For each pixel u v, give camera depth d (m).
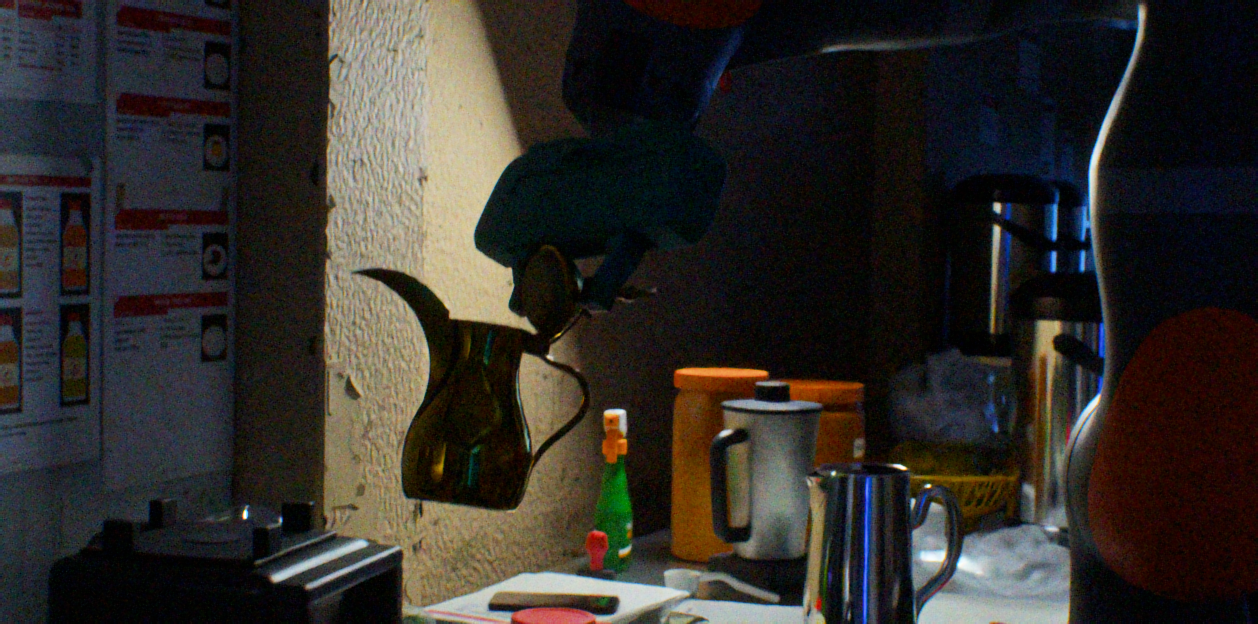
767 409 2.366
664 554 2.622
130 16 1.860
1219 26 1.248
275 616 1.376
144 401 1.900
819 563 1.874
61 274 1.781
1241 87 1.266
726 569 2.415
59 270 1.779
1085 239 4.628
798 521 2.402
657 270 3.104
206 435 1.997
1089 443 1.317
